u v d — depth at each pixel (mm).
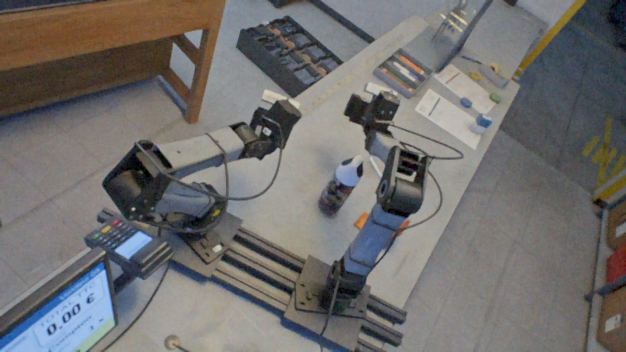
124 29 1777
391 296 1239
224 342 1003
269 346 1033
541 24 3088
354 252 987
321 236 1283
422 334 2270
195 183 984
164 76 2589
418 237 1415
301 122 1562
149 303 985
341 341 1064
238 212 1234
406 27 2319
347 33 3915
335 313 1094
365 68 1929
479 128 1891
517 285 2724
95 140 2307
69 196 2066
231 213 1224
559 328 2625
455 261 2667
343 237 1309
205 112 2709
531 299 2692
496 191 3243
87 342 714
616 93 5267
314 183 1403
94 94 2494
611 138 4462
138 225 1073
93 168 2201
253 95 2962
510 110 4085
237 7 3557
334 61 3311
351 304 1115
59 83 2166
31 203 1983
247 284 1078
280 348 1039
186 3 1904
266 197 1301
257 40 3131
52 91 2171
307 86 2970
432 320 2345
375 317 1179
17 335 554
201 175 1268
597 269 2957
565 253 3078
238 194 1272
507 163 3522
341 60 3321
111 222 947
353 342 1073
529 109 4229
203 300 1046
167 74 2572
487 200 3140
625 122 4768
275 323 1072
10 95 2026
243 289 1065
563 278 2910
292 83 3028
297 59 3138
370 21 3828
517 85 2353
